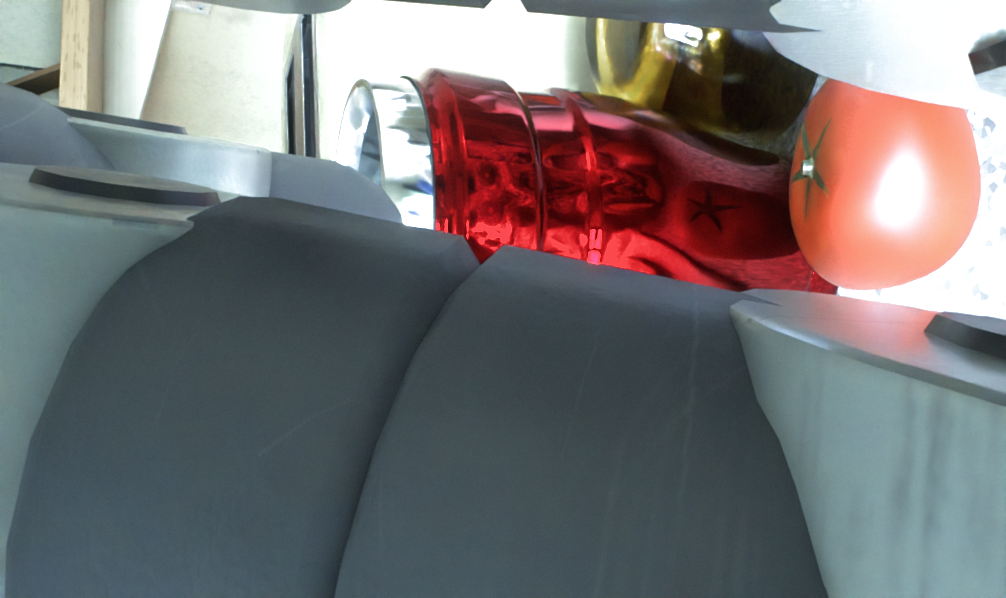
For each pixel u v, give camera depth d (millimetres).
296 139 434
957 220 237
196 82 875
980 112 261
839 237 248
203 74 861
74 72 535
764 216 286
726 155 286
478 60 385
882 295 295
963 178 235
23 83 591
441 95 239
